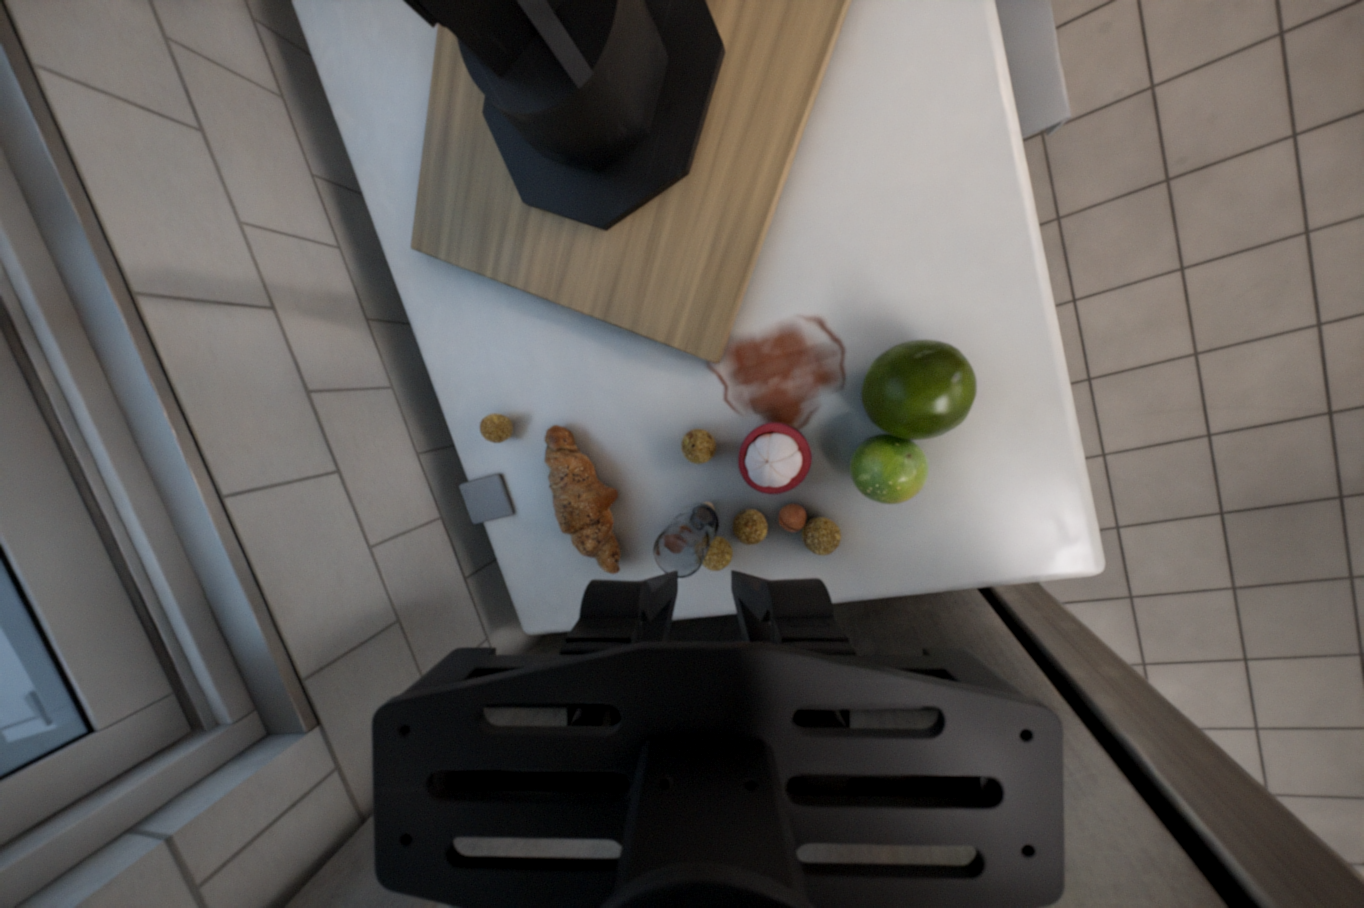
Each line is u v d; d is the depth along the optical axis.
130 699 0.364
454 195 0.376
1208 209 0.844
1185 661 1.008
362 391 0.509
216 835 0.319
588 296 0.356
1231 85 0.801
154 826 0.316
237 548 0.370
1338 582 0.896
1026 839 0.080
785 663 0.082
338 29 0.398
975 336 0.292
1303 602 0.920
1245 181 0.821
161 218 0.378
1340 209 0.791
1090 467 0.989
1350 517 0.870
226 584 0.372
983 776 0.083
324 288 0.497
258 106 0.479
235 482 0.380
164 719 0.378
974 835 0.081
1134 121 0.851
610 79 0.252
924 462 0.278
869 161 0.290
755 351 0.338
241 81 0.469
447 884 0.085
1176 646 1.007
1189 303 0.880
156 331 0.357
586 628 0.116
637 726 0.083
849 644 0.106
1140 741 0.258
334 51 0.404
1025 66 0.268
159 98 0.398
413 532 0.525
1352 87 0.757
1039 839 0.080
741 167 0.300
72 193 0.332
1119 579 1.015
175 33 0.423
